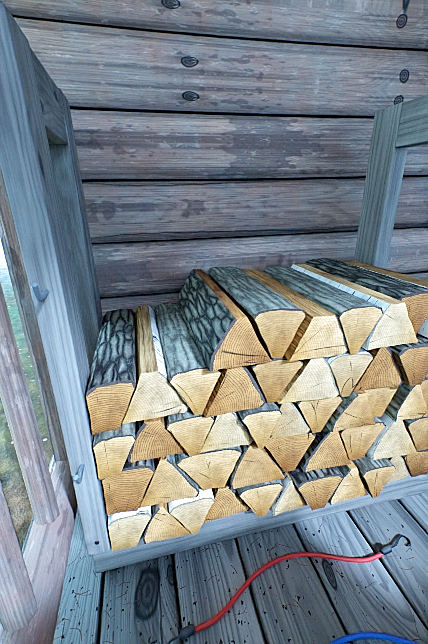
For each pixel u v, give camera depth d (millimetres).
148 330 711
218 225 915
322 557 697
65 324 465
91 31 721
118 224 850
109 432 546
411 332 615
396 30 853
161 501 623
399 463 746
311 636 581
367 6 812
